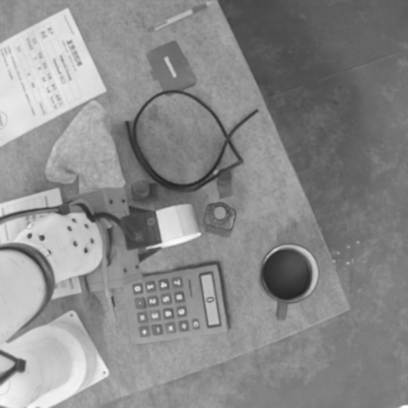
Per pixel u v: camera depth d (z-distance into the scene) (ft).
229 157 2.979
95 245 1.994
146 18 3.159
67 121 3.068
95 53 3.136
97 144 2.967
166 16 3.154
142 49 3.123
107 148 2.948
